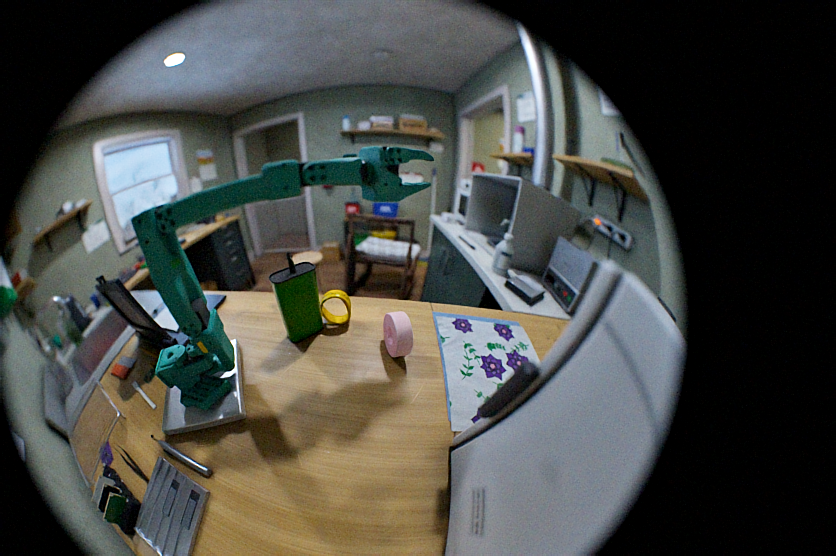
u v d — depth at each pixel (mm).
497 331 321
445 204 2024
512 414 96
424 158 173
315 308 321
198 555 69
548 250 446
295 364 304
